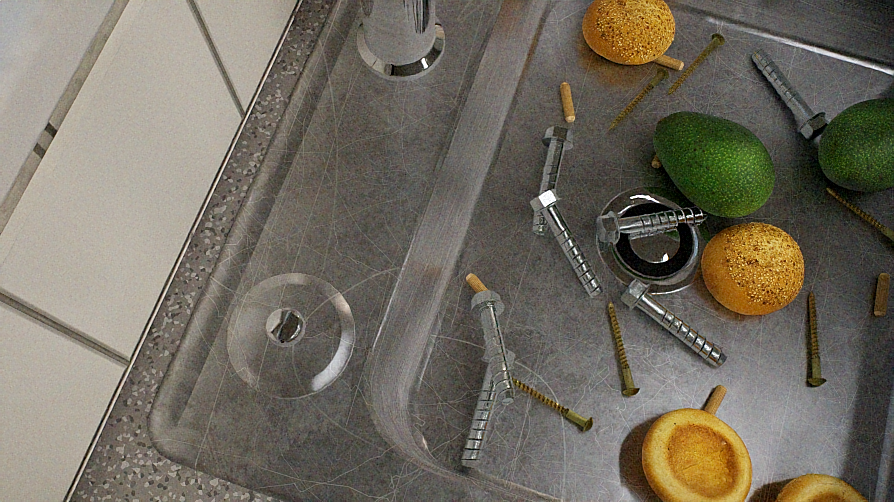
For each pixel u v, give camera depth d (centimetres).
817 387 60.0
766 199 60.5
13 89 23.9
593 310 61.6
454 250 61.1
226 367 42.5
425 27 45.1
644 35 65.2
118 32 32.2
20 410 33.3
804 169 65.7
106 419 41.5
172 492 40.6
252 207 45.2
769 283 59.0
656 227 62.7
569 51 68.9
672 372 60.2
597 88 67.8
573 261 61.0
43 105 25.4
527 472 57.7
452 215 55.4
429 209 46.7
